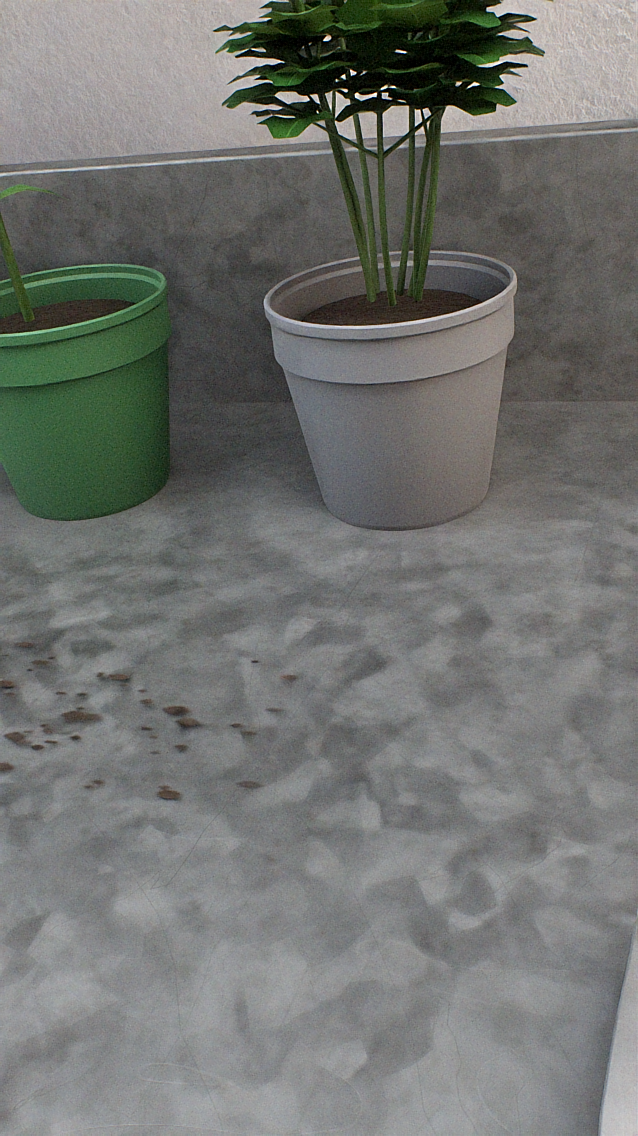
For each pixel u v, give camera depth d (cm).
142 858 25.6
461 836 25.0
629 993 19.4
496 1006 21.1
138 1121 19.9
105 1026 21.7
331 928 23.2
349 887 24.1
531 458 41.0
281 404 48.4
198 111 51.6
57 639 34.1
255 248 45.7
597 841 24.4
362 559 36.1
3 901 24.9
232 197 44.9
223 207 45.2
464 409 35.2
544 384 45.2
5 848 26.4
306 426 37.1
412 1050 20.5
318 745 28.3
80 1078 20.8
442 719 28.6
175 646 33.0
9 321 41.4
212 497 41.3
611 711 28.1
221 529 39.0
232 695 30.6
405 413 34.6
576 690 29.0
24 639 34.3
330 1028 21.1
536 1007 21.0
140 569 37.2
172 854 25.5
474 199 42.3
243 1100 20.0
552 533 36.1
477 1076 19.9
